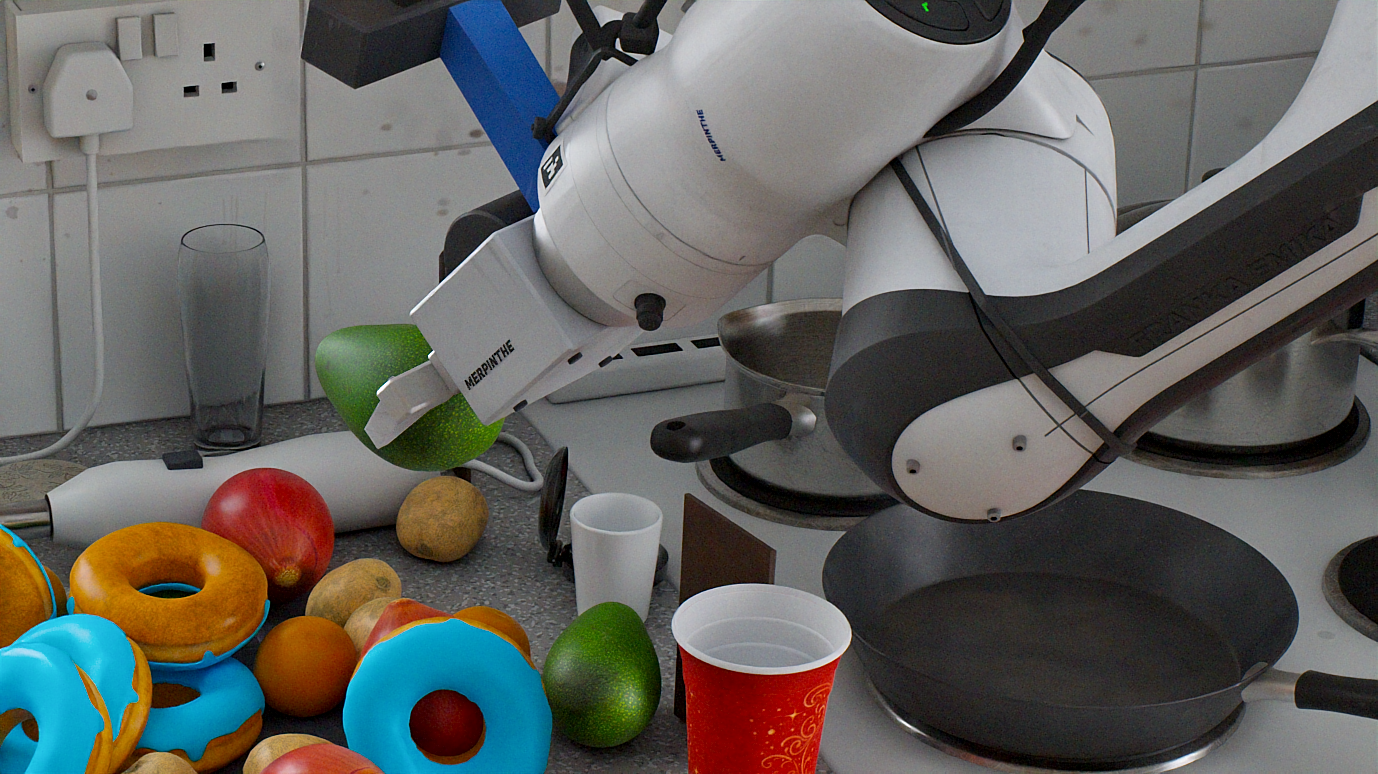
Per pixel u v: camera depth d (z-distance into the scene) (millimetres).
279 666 1426
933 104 984
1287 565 1561
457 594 1571
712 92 1008
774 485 1658
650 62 1059
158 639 1413
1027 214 987
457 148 1784
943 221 990
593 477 1708
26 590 1443
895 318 972
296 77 1744
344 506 1620
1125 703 1410
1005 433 956
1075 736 1353
